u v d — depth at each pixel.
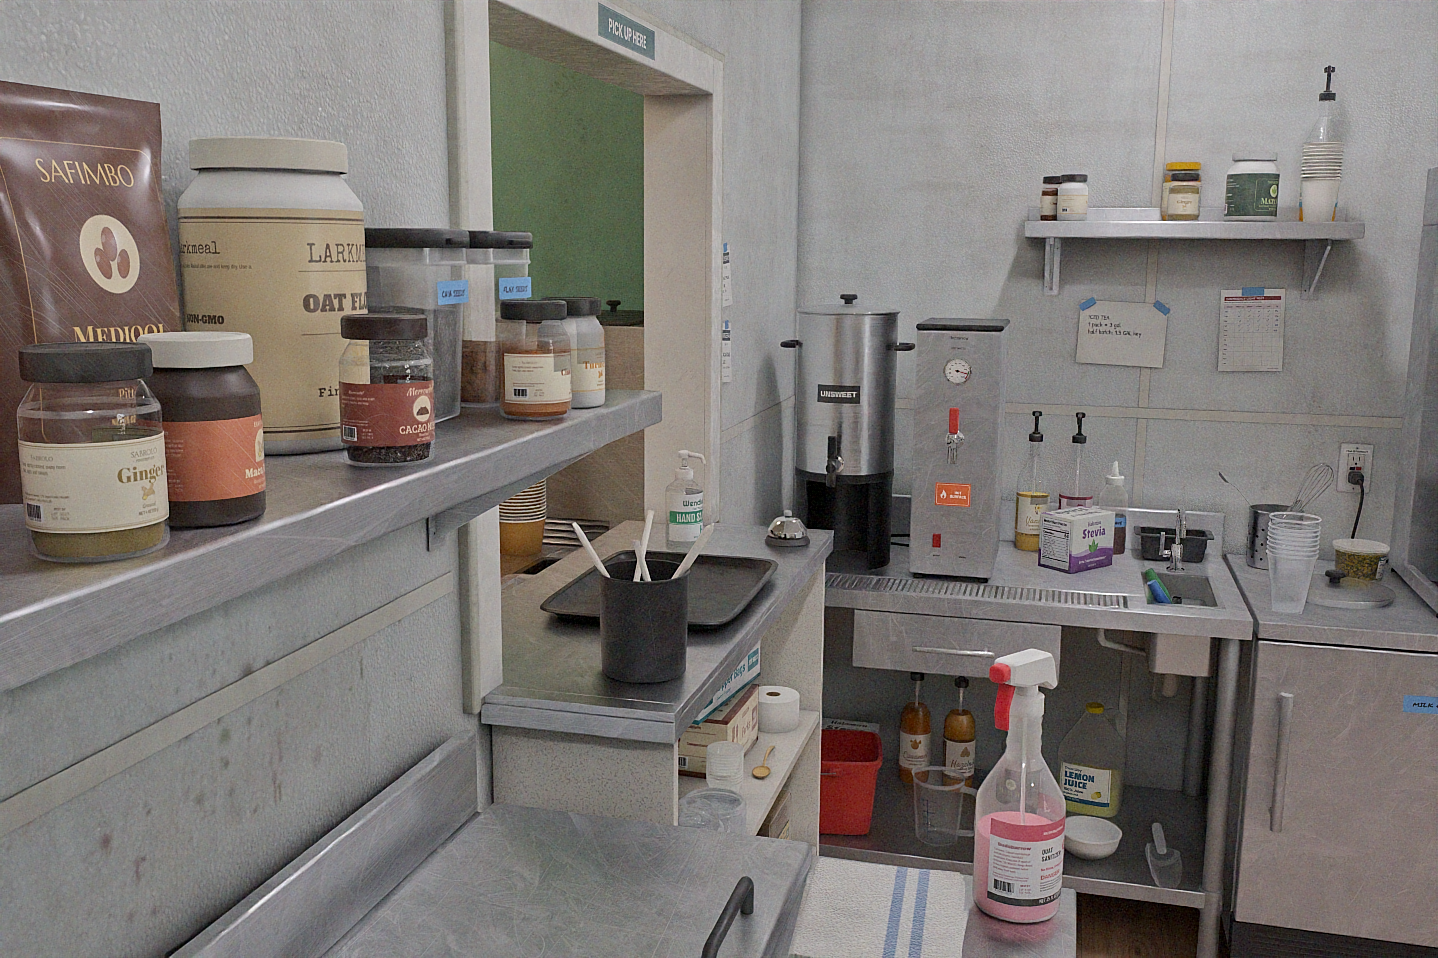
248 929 1.097
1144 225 2.851
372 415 0.909
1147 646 2.772
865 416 2.865
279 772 1.199
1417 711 2.504
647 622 1.622
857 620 2.774
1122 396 3.146
